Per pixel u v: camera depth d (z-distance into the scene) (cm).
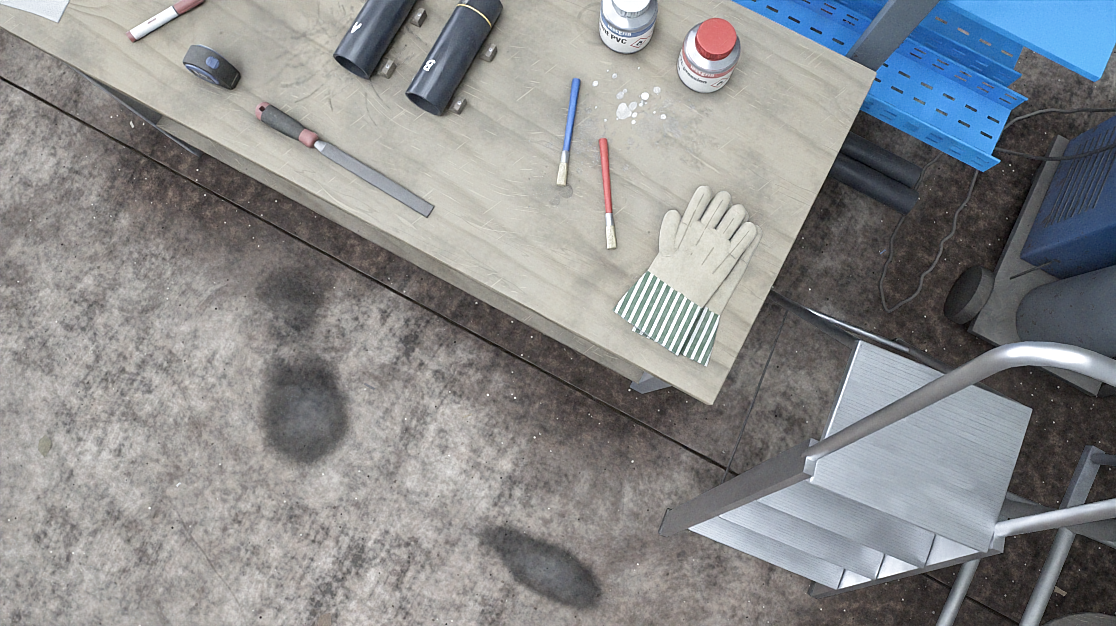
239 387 199.4
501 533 193.9
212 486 195.8
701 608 191.1
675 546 193.3
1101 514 97.1
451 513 194.7
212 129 117.4
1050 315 173.6
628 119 117.4
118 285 203.4
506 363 200.1
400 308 202.3
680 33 119.4
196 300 202.7
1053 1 110.1
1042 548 192.8
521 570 192.6
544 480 195.8
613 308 111.5
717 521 175.1
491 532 194.0
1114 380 70.1
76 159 208.5
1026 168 207.3
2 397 199.2
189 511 194.9
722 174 116.1
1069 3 110.1
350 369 200.0
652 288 111.2
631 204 115.5
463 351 200.6
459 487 195.6
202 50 112.2
